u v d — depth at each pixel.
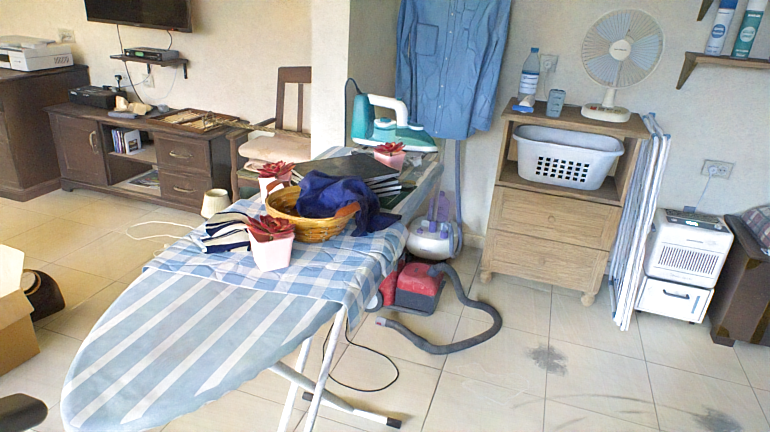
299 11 2.849
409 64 2.396
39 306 2.140
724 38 2.196
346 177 1.228
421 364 2.082
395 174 1.280
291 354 2.079
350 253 1.012
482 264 2.627
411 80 2.432
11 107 3.008
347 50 1.926
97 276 2.493
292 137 2.823
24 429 0.476
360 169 1.287
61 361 1.952
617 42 2.160
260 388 1.897
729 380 2.123
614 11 2.163
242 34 3.010
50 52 3.178
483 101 2.330
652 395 2.012
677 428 1.861
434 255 2.754
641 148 2.519
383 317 2.288
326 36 1.930
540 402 1.932
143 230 2.957
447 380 2.006
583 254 2.439
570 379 2.060
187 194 3.069
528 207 2.443
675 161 2.541
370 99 1.677
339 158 1.353
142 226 3.002
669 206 2.632
